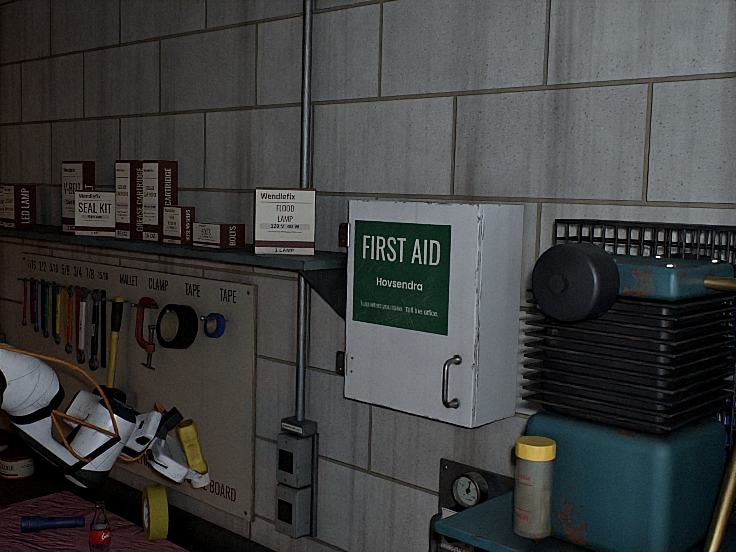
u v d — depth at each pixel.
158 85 2.439
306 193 1.869
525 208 1.655
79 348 2.710
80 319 2.704
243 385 2.231
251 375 2.208
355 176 1.949
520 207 1.645
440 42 1.770
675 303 1.019
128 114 2.548
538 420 1.137
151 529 2.350
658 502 1.030
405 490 1.897
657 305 1.016
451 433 1.803
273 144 2.128
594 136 1.551
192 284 2.356
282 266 1.767
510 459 1.708
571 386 1.098
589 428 1.092
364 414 1.968
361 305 1.759
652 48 1.471
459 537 1.165
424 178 1.816
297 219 1.873
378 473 1.948
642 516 1.041
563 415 1.134
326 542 2.074
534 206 1.642
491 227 1.584
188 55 2.339
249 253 1.876
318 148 2.023
